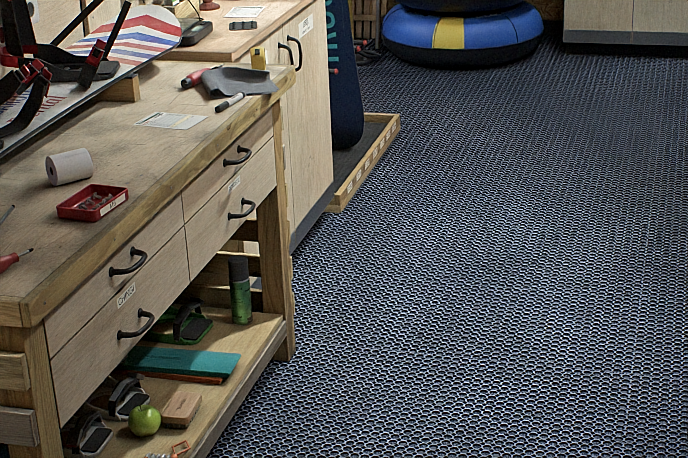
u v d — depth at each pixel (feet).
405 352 11.836
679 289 12.887
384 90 20.002
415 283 13.246
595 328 12.158
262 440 10.507
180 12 12.128
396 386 11.260
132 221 7.814
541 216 14.826
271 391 11.256
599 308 12.550
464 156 16.917
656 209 14.885
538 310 12.547
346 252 14.100
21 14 9.891
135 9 11.286
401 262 13.753
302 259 13.977
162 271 8.657
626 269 13.386
